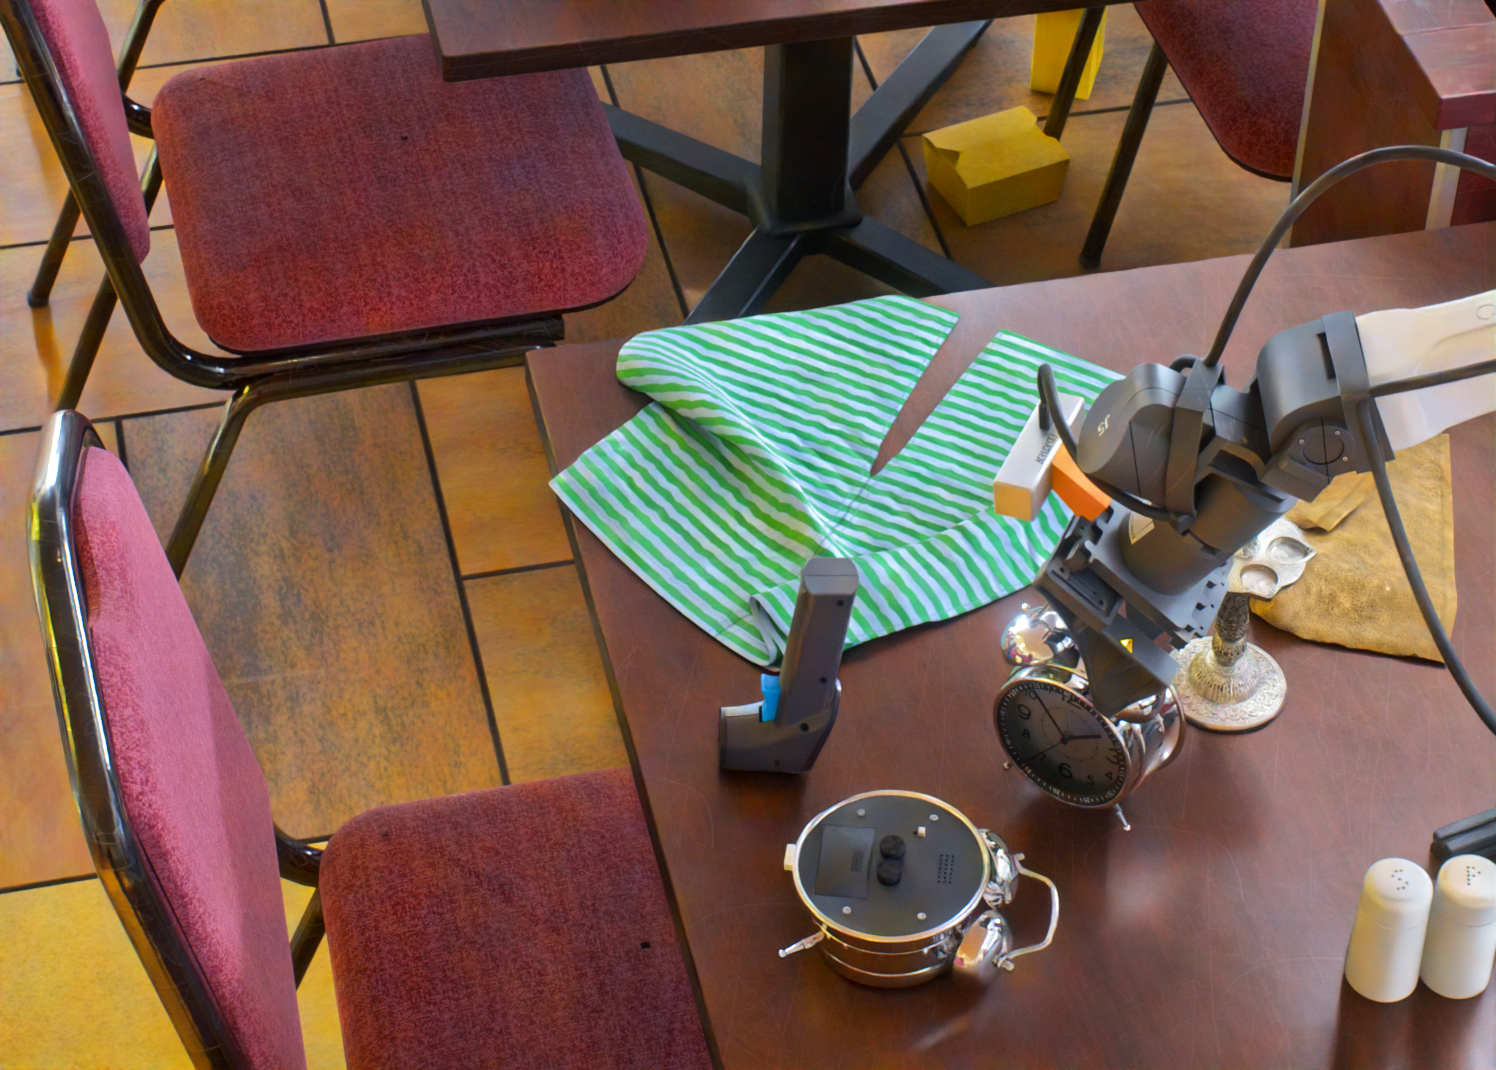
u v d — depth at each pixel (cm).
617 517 238.9
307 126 319.0
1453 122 264.2
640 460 243.6
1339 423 192.0
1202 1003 207.6
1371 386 190.0
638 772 221.6
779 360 252.5
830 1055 203.7
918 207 390.0
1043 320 257.3
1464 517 241.8
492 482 352.3
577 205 311.4
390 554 343.7
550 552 344.6
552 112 322.4
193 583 339.7
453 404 361.5
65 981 300.9
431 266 305.4
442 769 321.5
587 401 248.6
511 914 246.7
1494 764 223.5
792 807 218.8
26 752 321.6
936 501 241.1
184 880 207.1
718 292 368.6
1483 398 192.7
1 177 389.4
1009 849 210.9
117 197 292.2
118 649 207.9
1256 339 256.3
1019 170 385.4
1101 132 402.1
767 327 255.1
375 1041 239.1
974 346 254.7
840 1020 205.8
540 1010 240.2
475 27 284.6
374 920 246.9
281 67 326.8
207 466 306.0
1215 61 333.6
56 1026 297.1
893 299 258.4
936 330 255.7
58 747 322.2
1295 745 224.3
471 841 252.2
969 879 207.1
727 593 233.4
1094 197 392.4
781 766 219.6
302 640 334.0
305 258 304.7
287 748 323.0
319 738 324.1
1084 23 387.6
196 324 370.4
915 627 231.7
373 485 351.5
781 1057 203.5
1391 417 192.3
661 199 389.8
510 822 253.9
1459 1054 205.2
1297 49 333.4
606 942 245.0
